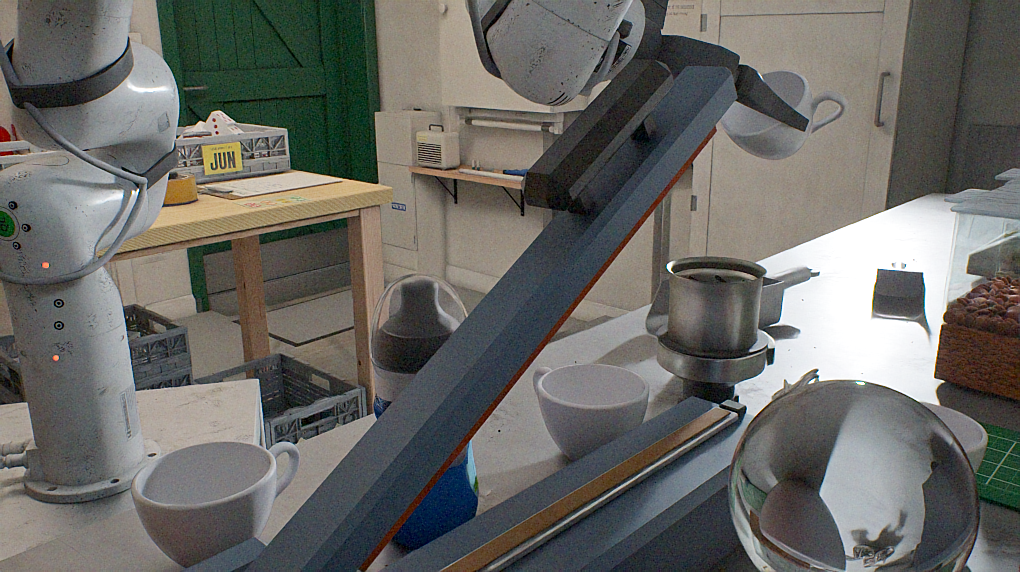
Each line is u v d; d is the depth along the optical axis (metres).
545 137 3.641
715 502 0.500
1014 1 2.394
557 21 0.565
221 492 0.577
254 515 0.520
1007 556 0.543
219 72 3.994
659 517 0.465
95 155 0.811
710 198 2.642
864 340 0.923
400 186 4.157
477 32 0.588
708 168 2.618
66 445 0.798
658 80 0.425
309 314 3.879
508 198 3.946
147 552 0.557
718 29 2.495
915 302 1.039
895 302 1.045
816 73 2.328
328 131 4.497
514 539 0.431
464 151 4.082
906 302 1.044
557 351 0.900
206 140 2.162
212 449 0.574
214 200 1.969
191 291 3.889
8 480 0.842
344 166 4.610
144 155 0.834
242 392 1.044
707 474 0.507
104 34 0.701
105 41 0.705
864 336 0.935
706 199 2.647
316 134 4.471
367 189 2.088
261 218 1.864
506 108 3.509
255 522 0.524
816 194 2.403
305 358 3.363
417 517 0.538
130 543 0.567
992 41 2.453
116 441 0.821
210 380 2.332
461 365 0.371
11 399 2.035
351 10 4.315
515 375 0.401
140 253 1.720
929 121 2.388
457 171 3.899
